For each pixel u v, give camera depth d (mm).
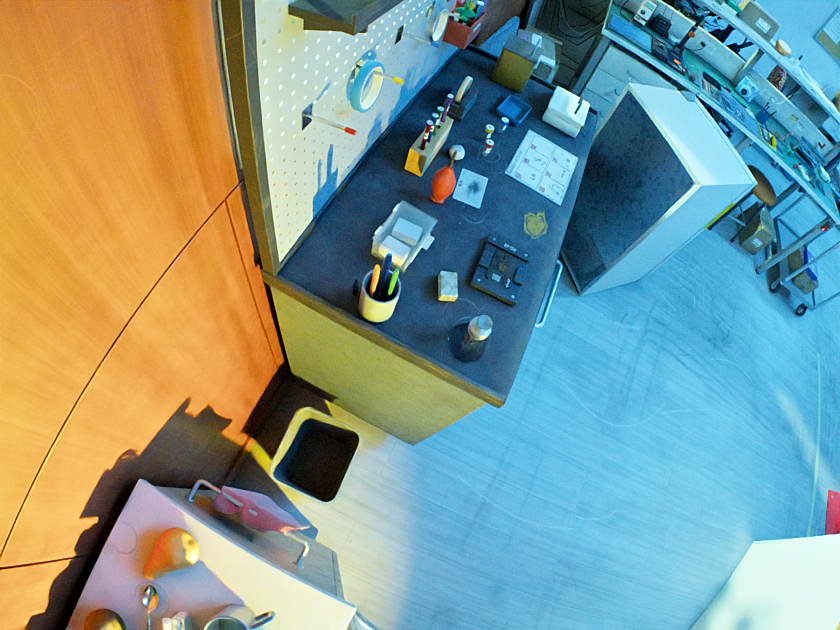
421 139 864
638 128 1352
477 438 1572
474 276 806
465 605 1305
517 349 780
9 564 317
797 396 2027
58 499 413
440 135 880
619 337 1887
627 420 1723
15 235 243
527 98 1107
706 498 1637
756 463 1768
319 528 1333
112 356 453
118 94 283
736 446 1784
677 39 1866
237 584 562
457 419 931
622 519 1534
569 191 980
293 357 1137
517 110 1067
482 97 1064
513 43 1022
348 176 843
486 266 820
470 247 851
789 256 2294
